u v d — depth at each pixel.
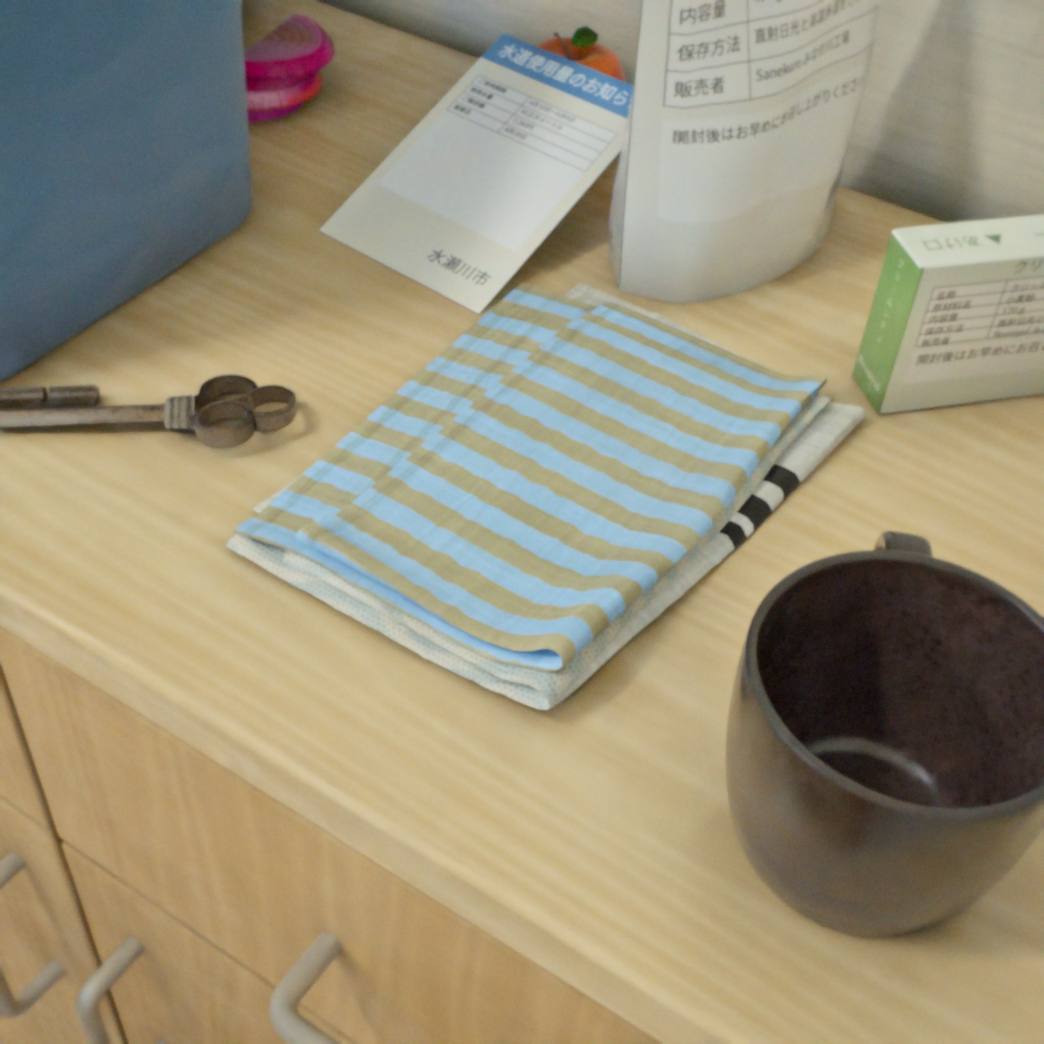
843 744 0.482
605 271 0.695
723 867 0.453
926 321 0.588
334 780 0.470
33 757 0.622
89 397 0.596
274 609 0.523
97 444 0.585
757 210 0.661
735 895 0.446
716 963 0.428
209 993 0.679
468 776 0.473
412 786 0.469
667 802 0.470
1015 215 0.747
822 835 0.391
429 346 0.644
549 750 0.483
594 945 0.431
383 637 0.516
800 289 0.692
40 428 0.590
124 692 0.514
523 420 0.589
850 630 0.461
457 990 0.508
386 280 0.680
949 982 0.427
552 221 0.683
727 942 0.434
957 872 0.389
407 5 0.895
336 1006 0.589
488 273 0.674
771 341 0.659
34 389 0.596
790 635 0.451
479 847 0.454
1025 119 0.714
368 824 0.463
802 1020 0.416
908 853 0.381
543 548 0.535
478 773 0.475
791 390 0.611
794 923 0.439
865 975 0.428
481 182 0.704
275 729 0.484
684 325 0.665
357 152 0.766
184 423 0.580
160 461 0.579
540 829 0.460
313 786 0.471
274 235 0.704
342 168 0.753
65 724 0.574
